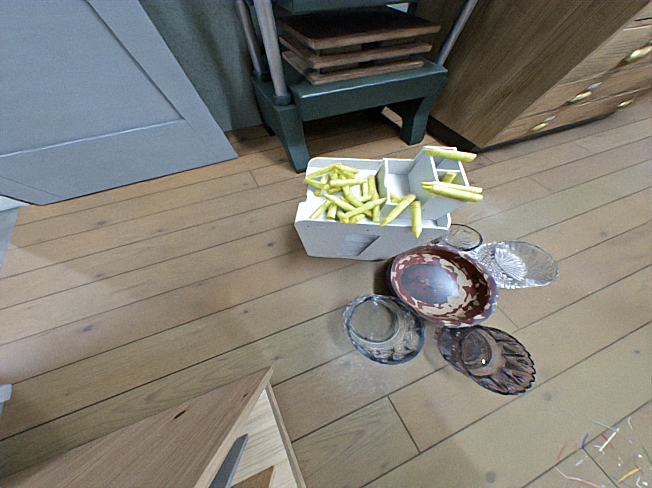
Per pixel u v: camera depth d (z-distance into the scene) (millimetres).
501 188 796
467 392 466
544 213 732
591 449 417
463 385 473
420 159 316
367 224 288
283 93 572
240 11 512
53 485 296
